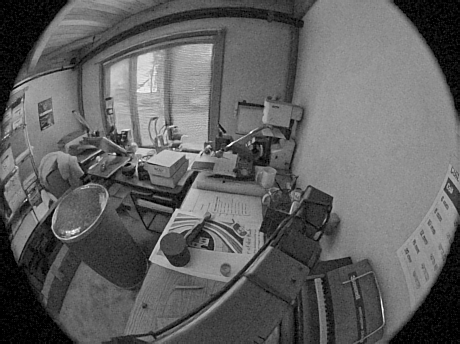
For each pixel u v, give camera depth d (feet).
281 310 0.256
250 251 1.852
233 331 0.199
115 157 4.254
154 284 1.240
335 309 0.537
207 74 4.290
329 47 1.593
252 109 4.432
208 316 0.233
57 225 1.273
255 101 4.558
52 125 3.079
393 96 0.624
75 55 2.678
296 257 0.450
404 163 0.595
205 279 1.440
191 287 1.288
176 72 4.302
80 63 2.987
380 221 0.809
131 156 4.740
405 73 0.343
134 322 0.693
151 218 5.515
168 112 5.272
